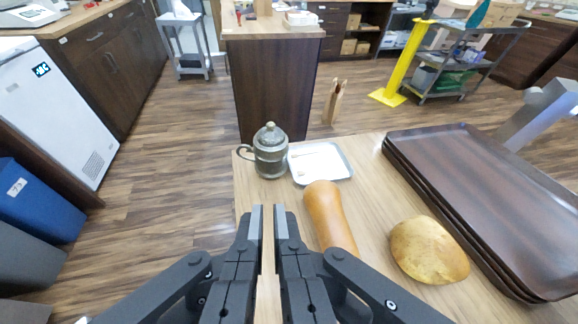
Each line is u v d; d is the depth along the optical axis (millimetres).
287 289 60
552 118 1485
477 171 352
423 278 221
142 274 1017
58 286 969
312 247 273
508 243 261
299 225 295
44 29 1143
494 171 353
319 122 2030
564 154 1798
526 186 331
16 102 929
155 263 1055
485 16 1859
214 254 1096
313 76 1308
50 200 1006
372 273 71
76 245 1106
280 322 215
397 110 2249
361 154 409
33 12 1161
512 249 255
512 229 275
